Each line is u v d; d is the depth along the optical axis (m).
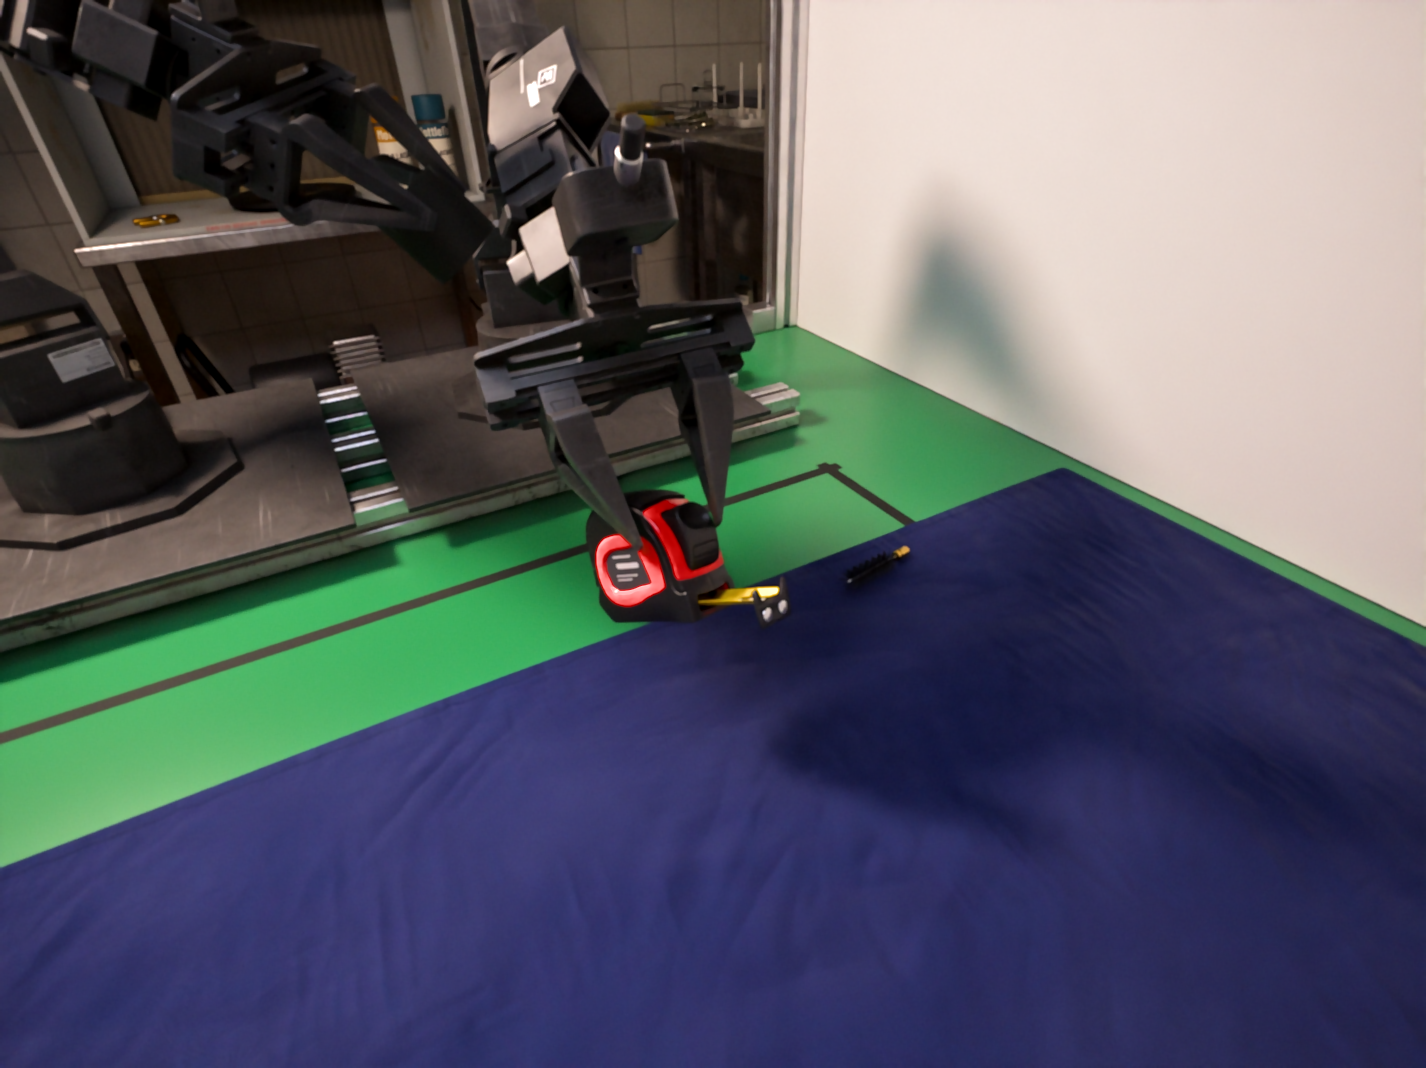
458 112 1.624
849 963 0.368
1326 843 0.415
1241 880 0.398
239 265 1.978
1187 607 0.583
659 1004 0.355
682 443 0.803
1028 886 0.398
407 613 0.603
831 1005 0.352
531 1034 0.345
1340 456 0.574
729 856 0.417
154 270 1.841
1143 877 0.401
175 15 0.378
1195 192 0.608
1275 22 0.529
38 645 0.582
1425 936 0.372
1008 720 0.493
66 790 0.467
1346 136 0.514
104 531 0.620
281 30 1.668
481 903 0.398
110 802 0.459
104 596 0.564
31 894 0.409
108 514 0.636
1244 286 0.597
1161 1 0.588
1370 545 0.574
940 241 0.858
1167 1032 0.340
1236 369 0.621
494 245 0.744
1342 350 0.553
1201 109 0.586
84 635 0.590
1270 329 0.590
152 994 0.364
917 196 0.868
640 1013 0.352
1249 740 0.475
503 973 0.368
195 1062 0.339
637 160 0.300
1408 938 0.371
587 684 0.530
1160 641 0.552
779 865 0.412
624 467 0.777
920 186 0.859
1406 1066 0.326
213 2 0.381
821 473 0.774
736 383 0.968
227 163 0.384
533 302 0.789
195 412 0.830
